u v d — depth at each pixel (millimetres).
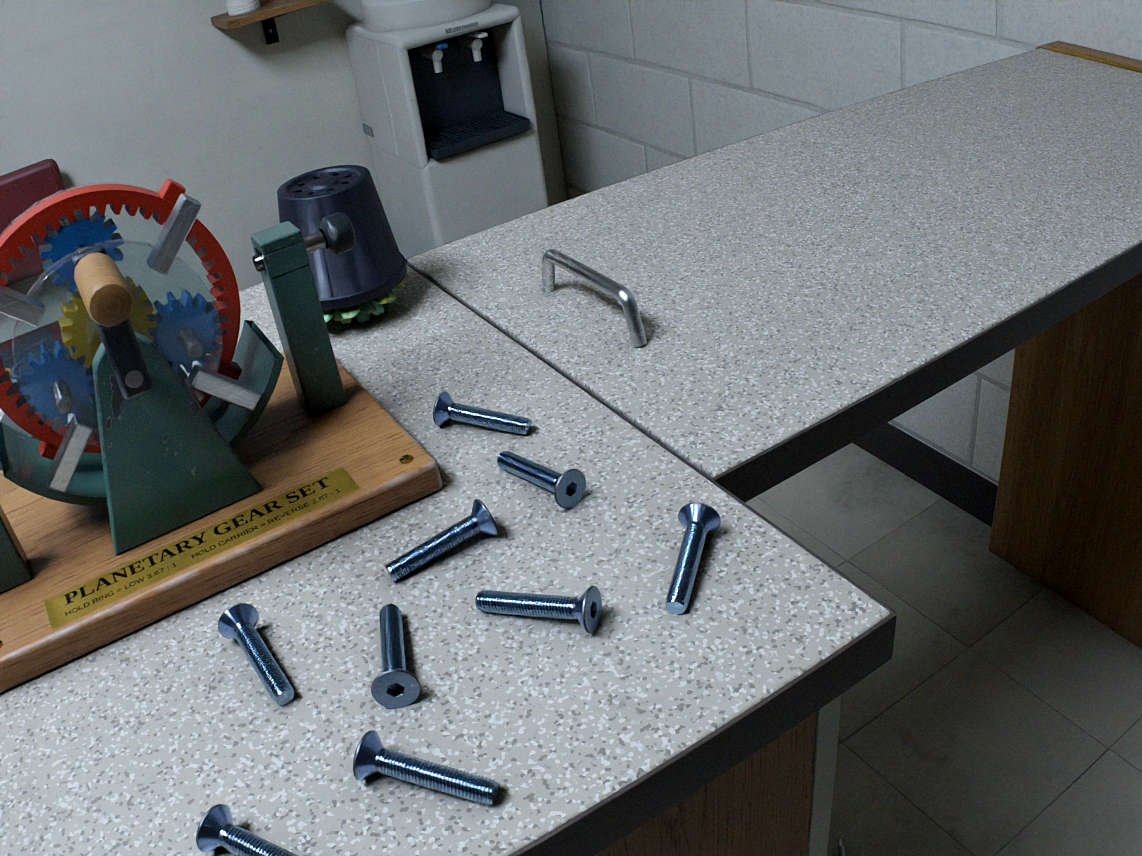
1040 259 787
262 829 438
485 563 574
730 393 684
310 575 585
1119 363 1422
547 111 2717
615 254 892
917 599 1770
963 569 1812
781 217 914
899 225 871
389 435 657
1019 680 1576
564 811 429
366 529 615
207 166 2297
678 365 723
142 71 2122
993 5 1429
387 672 481
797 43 1842
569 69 2581
